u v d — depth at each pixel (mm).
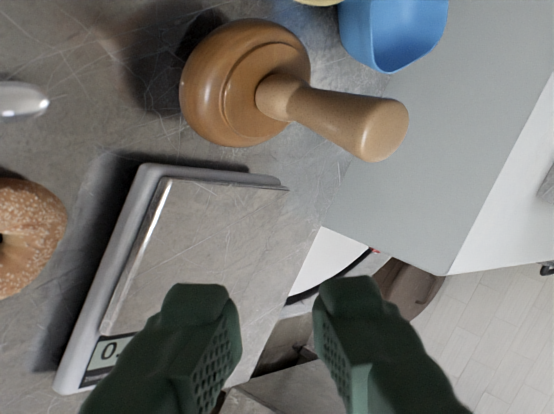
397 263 2142
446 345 2482
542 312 2330
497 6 642
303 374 2354
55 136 390
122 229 440
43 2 347
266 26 421
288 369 2355
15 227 372
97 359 471
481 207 647
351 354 169
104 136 417
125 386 157
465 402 2448
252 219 514
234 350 193
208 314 180
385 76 628
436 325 2500
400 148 685
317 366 2458
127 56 402
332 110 398
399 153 685
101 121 410
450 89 662
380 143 397
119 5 382
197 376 162
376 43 573
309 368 2419
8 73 351
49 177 400
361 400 170
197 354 168
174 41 423
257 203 510
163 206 434
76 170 413
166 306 180
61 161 401
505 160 637
